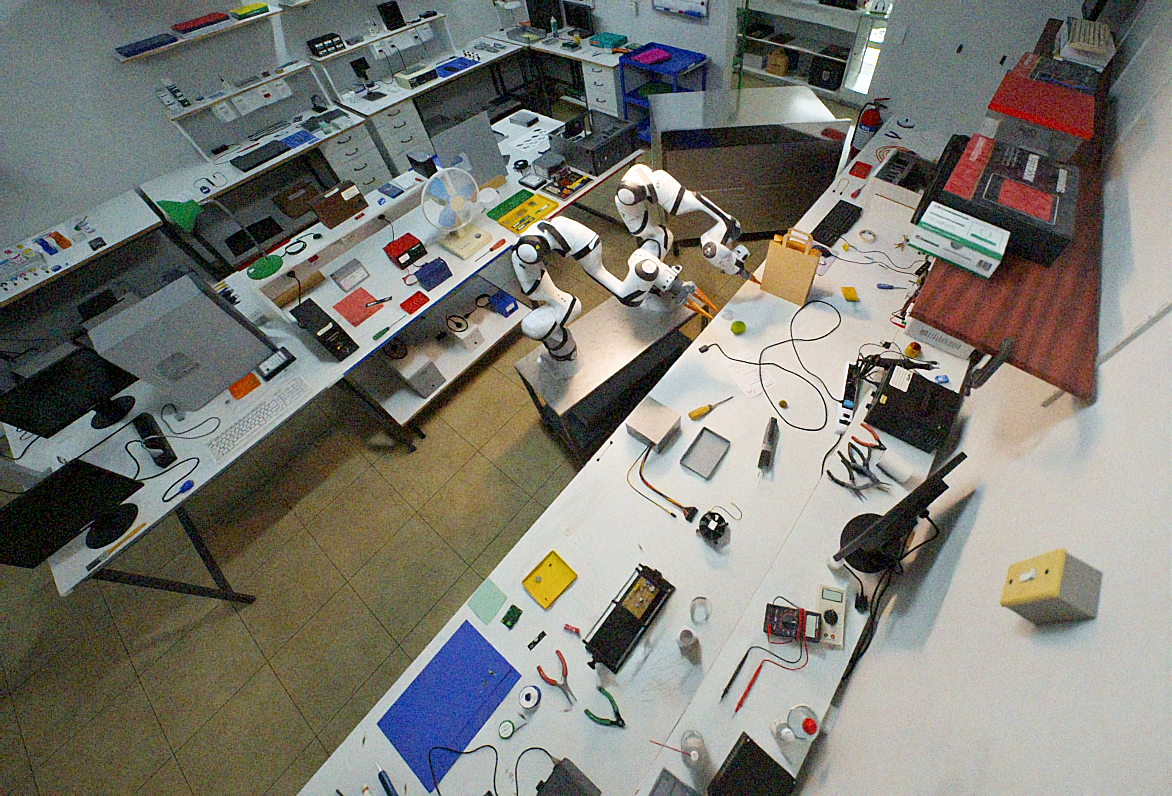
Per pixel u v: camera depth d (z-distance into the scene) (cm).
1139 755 35.9
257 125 321.3
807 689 107.1
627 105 416.9
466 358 252.4
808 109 293.4
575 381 197.9
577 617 130.4
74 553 136.3
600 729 113.7
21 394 142.7
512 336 295.0
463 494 231.6
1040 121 113.2
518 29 428.6
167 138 282.7
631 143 273.2
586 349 208.3
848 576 123.0
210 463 156.8
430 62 394.1
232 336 169.3
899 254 225.1
